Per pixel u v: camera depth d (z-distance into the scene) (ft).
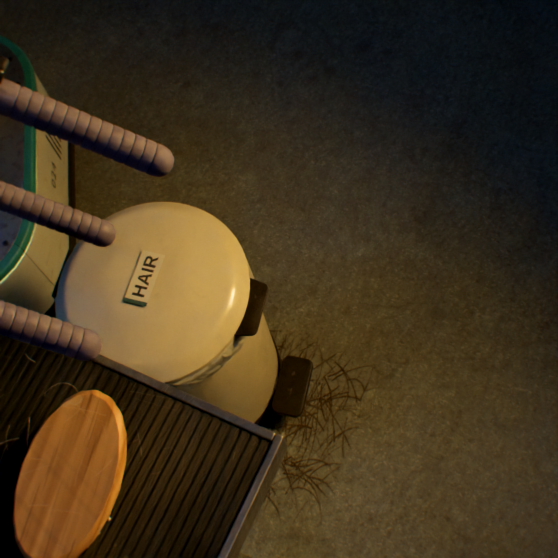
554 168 4.821
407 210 4.825
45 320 1.431
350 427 4.357
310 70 5.306
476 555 4.033
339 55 5.326
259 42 5.444
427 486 4.191
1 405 1.881
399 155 4.978
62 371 1.897
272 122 5.181
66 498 1.675
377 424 4.346
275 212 4.923
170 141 5.215
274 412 4.309
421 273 4.657
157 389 1.853
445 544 4.070
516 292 4.546
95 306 3.410
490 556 4.024
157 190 5.082
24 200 1.664
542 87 5.050
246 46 5.444
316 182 4.972
